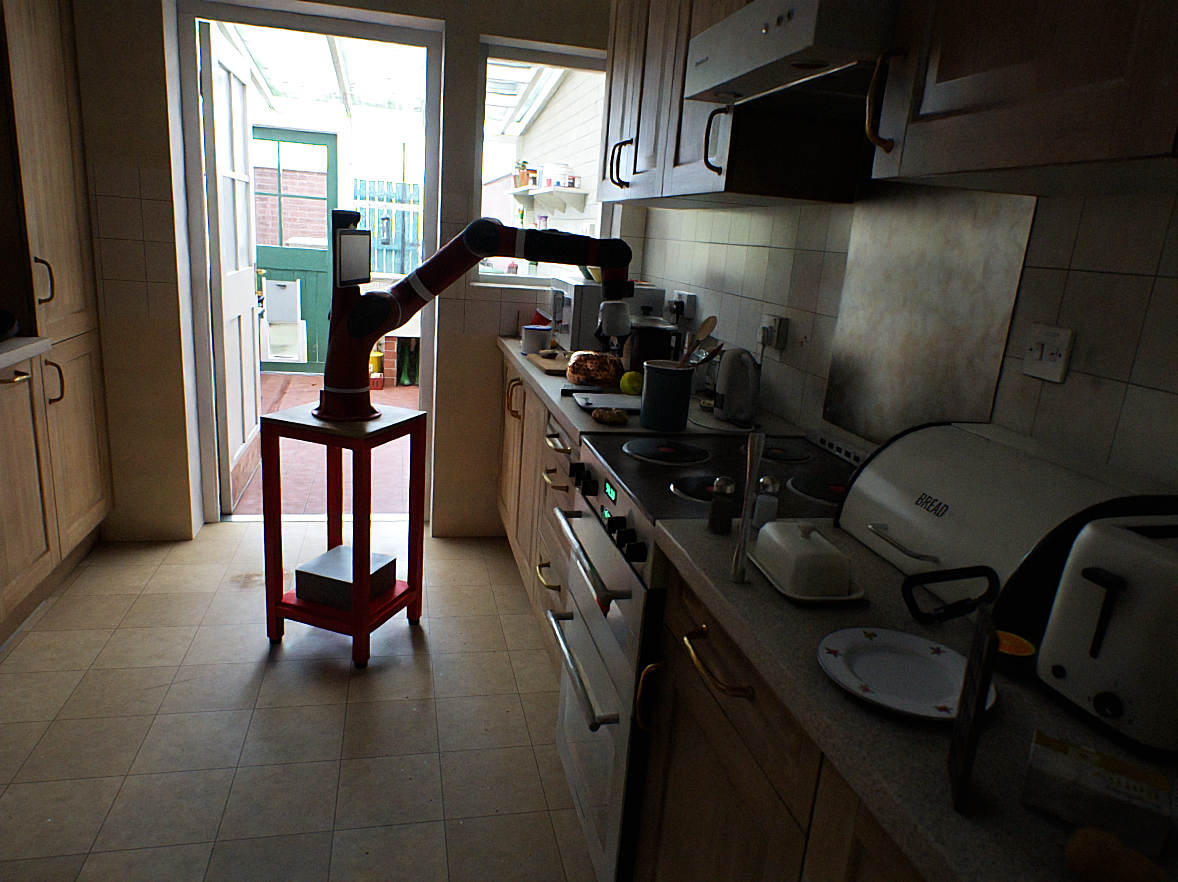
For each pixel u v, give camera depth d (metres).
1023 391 1.313
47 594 2.705
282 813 1.827
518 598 2.978
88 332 2.866
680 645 1.261
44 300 2.468
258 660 2.439
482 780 1.985
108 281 2.954
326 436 2.282
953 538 1.049
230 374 3.495
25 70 2.365
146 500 3.195
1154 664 0.723
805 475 1.586
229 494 3.536
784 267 2.130
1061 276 1.241
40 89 2.461
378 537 3.448
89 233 2.868
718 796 1.102
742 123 1.706
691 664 1.207
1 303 2.418
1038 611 0.955
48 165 2.523
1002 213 1.359
